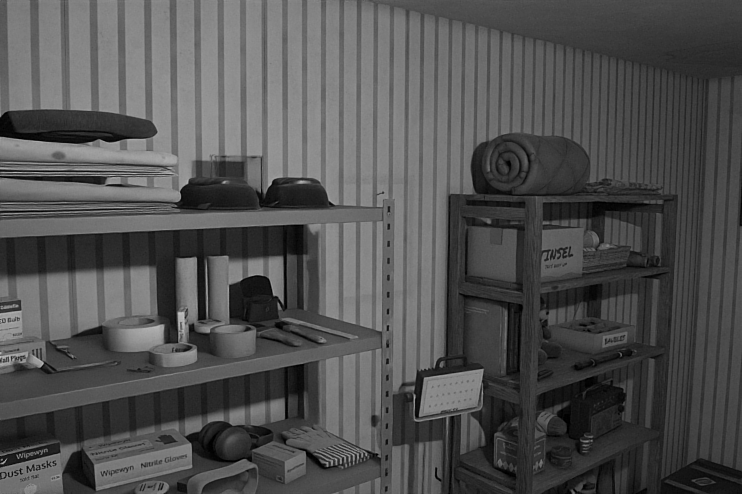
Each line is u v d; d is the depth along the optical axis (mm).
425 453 2326
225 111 1749
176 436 1614
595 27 2315
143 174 1275
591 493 2780
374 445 2173
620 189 2380
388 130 2102
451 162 2288
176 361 1300
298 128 1894
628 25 2274
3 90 1415
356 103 2015
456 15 2180
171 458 1547
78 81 1512
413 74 2148
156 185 1649
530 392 2052
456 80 2272
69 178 1518
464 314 2309
